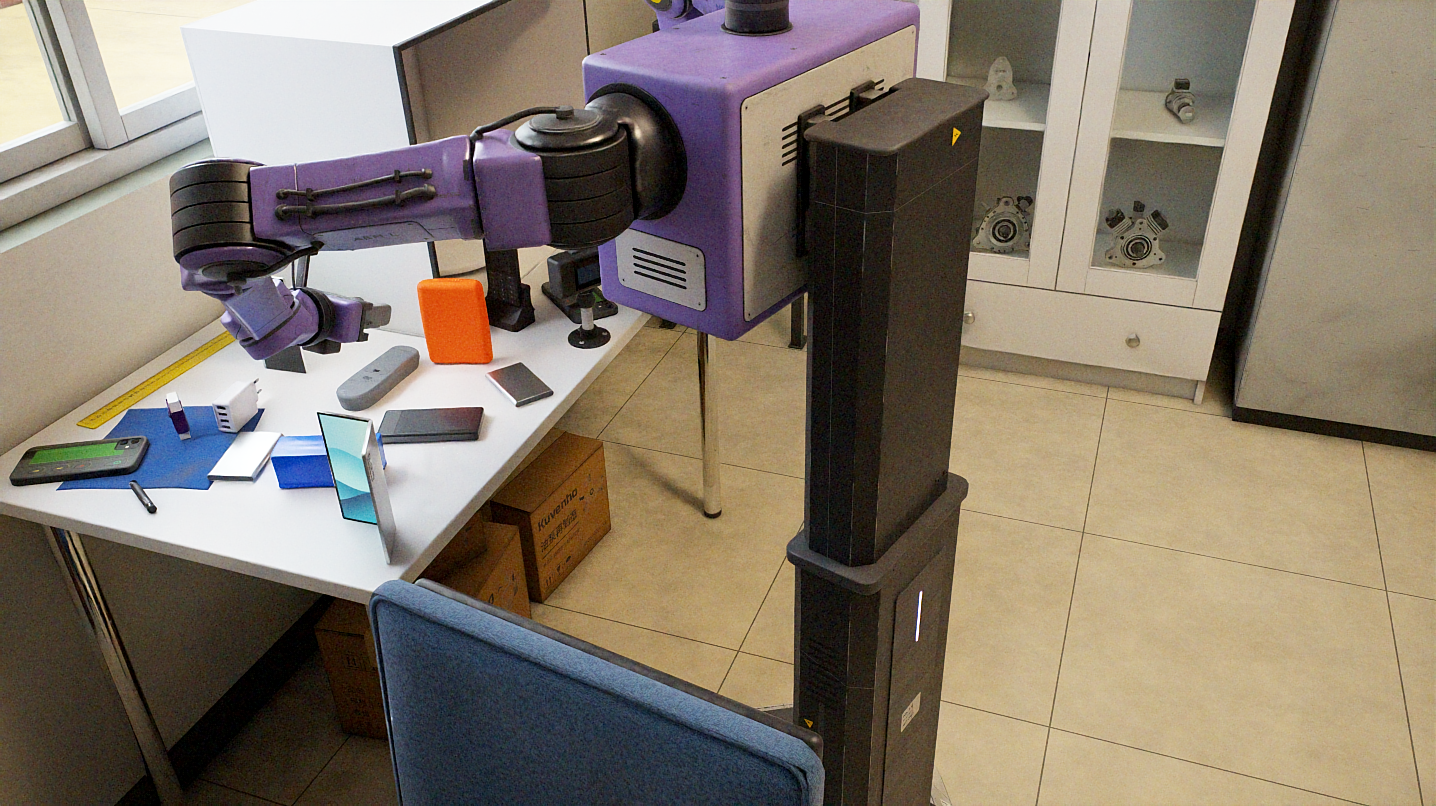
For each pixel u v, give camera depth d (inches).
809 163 42.36
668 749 34.55
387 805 78.99
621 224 39.02
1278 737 82.42
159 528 56.93
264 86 67.17
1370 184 100.12
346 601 81.20
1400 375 107.46
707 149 39.27
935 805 65.04
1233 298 127.08
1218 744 81.97
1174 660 88.91
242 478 60.00
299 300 52.81
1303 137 100.13
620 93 40.18
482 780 40.17
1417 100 95.74
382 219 37.58
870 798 55.17
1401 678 86.99
